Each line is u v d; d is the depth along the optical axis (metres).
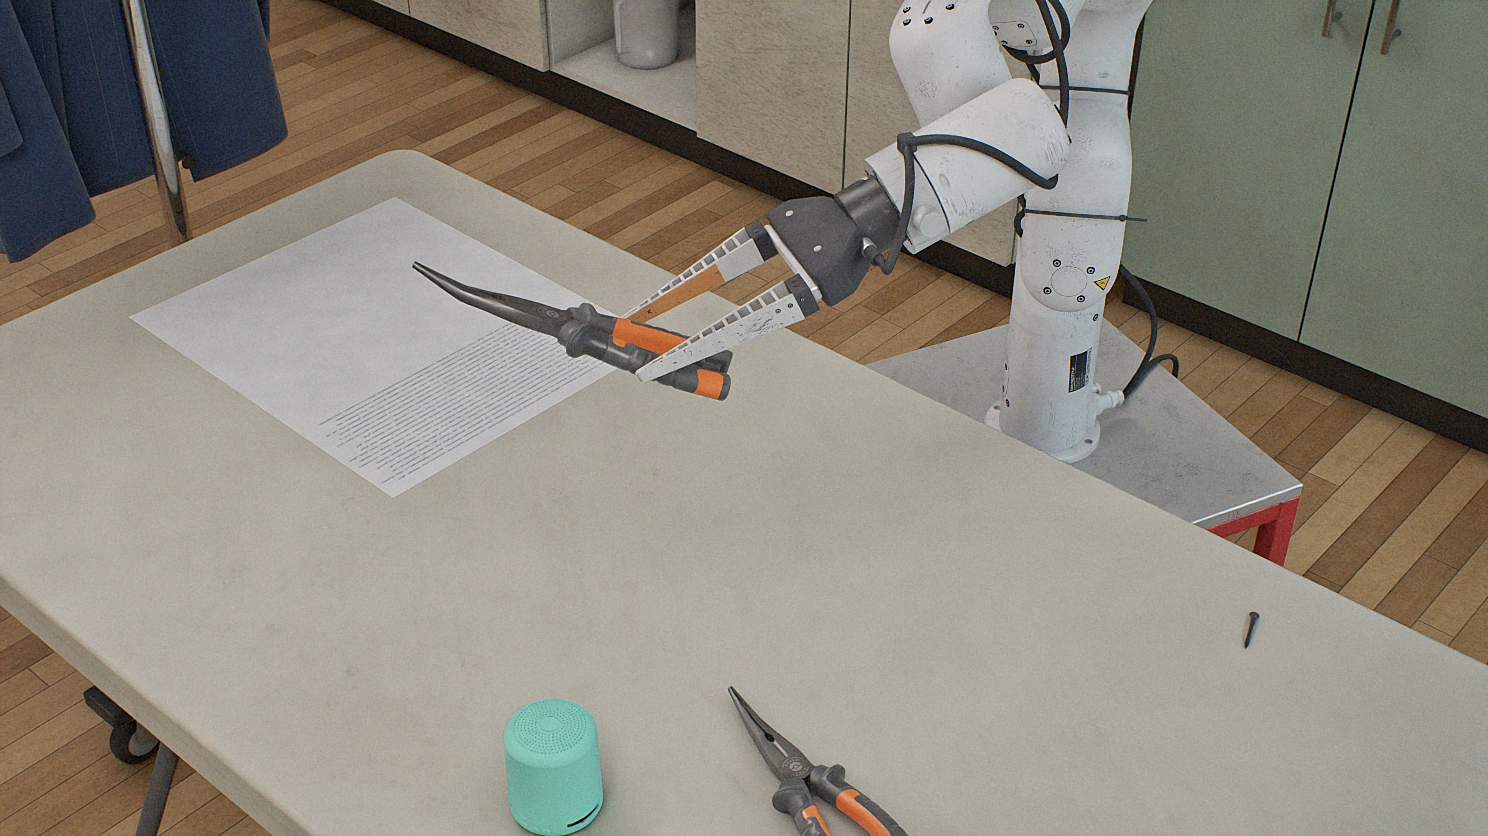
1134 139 3.043
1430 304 2.808
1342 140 2.789
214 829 2.293
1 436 1.733
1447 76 2.624
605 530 1.623
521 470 1.693
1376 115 2.726
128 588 1.557
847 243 1.220
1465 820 1.352
